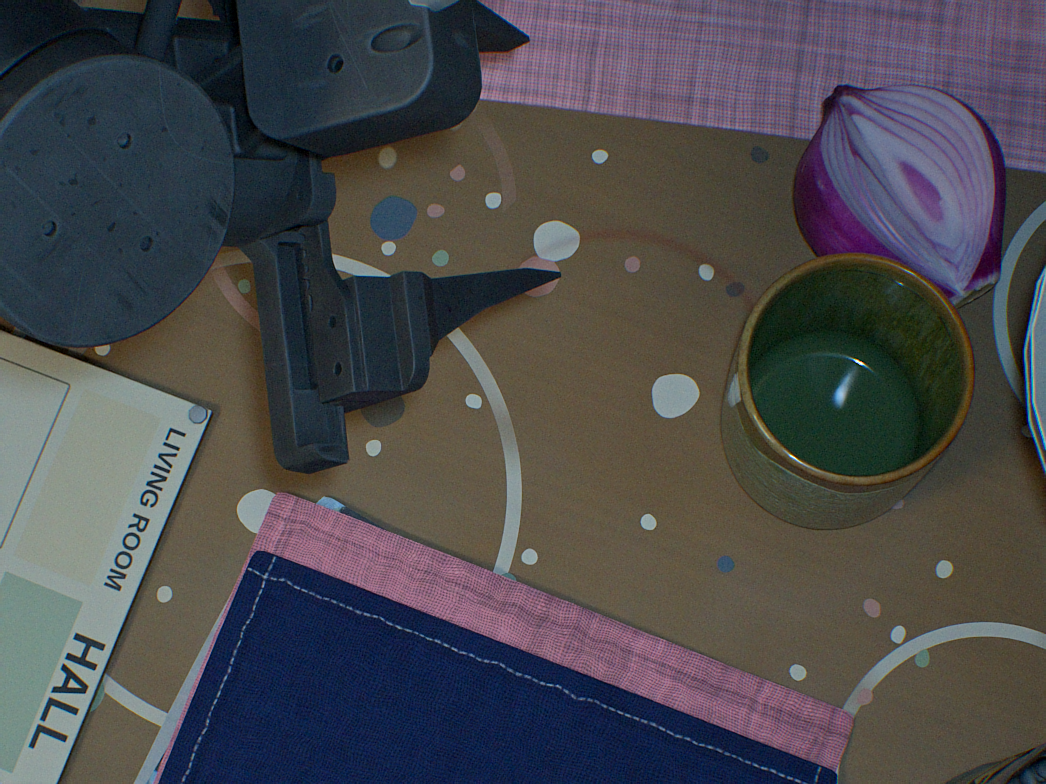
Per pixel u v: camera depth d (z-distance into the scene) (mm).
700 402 756
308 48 483
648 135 773
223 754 738
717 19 776
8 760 741
